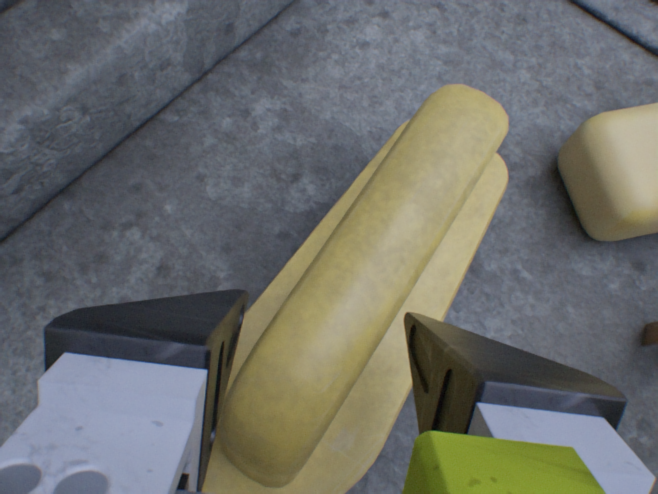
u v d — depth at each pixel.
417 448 0.065
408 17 0.262
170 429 0.072
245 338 0.166
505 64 0.253
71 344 0.079
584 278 0.216
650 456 0.192
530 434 0.078
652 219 0.193
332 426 0.158
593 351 0.205
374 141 0.236
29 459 0.063
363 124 0.239
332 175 0.229
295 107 0.241
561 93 0.248
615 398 0.085
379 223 0.130
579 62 0.255
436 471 0.059
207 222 0.220
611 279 0.216
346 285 0.124
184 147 0.232
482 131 0.141
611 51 0.258
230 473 0.152
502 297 0.212
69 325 0.080
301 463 0.125
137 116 0.223
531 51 0.257
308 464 0.154
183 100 0.241
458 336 0.116
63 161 0.207
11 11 0.194
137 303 0.102
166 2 0.199
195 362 0.081
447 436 0.065
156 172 0.227
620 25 0.260
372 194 0.134
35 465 0.063
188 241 0.217
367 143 0.236
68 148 0.204
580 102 0.247
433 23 0.261
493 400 0.084
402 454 0.190
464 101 0.145
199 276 0.211
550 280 0.215
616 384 0.201
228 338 0.104
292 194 0.226
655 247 0.222
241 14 0.232
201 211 0.221
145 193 0.224
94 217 0.219
